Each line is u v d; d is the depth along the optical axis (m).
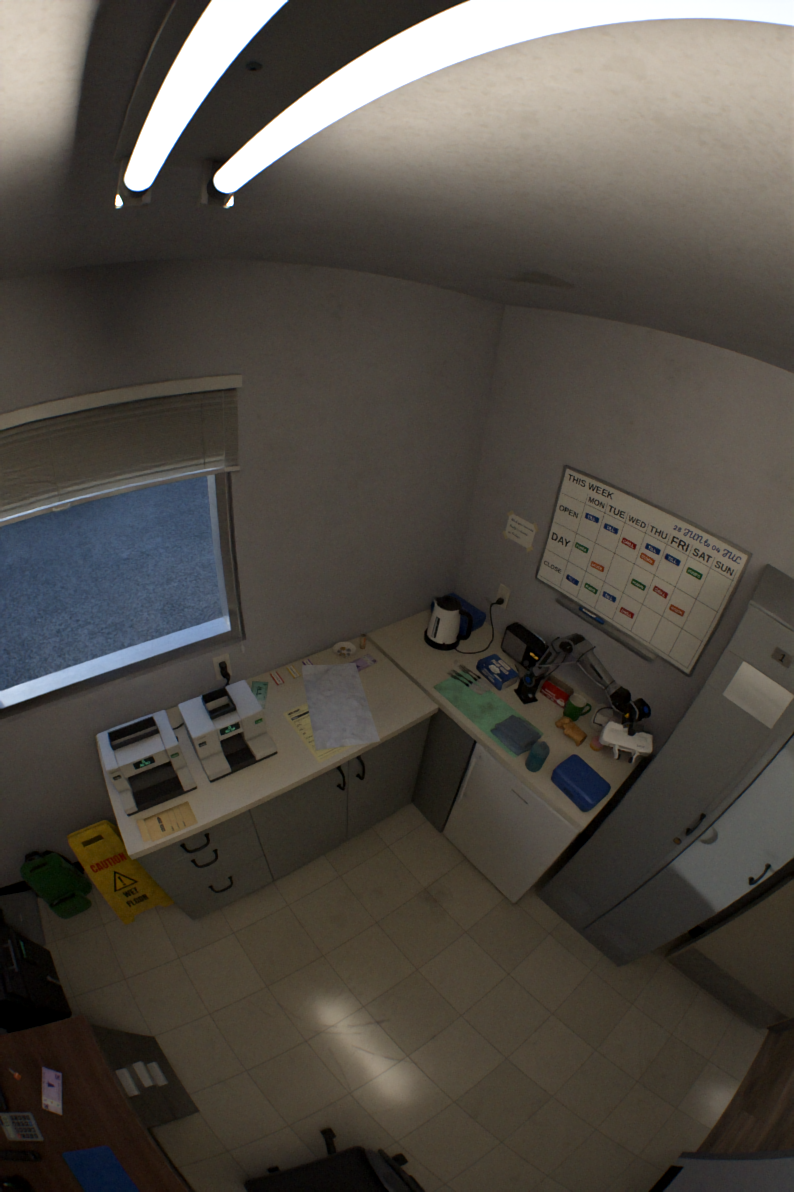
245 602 1.598
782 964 0.961
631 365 1.329
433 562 2.208
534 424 1.748
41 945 1.153
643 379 1.314
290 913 1.698
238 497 1.376
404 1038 1.243
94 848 1.311
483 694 1.862
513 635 2.021
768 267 0.327
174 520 4.990
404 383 1.561
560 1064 1.108
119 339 0.880
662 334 1.192
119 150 0.179
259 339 1.141
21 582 3.513
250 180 0.386
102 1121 0.373
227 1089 0.909
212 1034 1.115
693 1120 0.679
